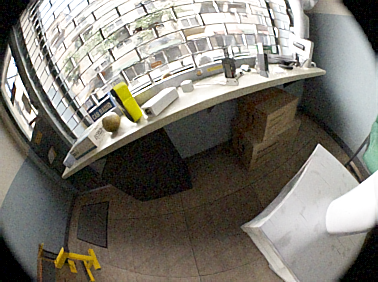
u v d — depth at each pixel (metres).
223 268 0.265
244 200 0.516
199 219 0.530
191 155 0.817
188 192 0.684
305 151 0.495
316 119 0.538
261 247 0.222
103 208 0.752
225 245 0.369
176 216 0.583
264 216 0.310
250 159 0.546
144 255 0.404
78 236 0.492
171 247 0.434
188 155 0.811
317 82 0.378
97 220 0.654
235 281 0.177
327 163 0.122
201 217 0.536
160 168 0.486
